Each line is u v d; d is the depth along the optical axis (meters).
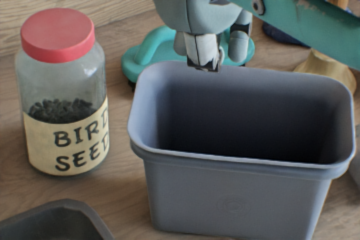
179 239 0.864
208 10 0.490
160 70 0.851
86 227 0.837
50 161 0.898
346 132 0.789
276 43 1.114
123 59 1.016
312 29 0.216
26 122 0.879
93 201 0.900
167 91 0.862
